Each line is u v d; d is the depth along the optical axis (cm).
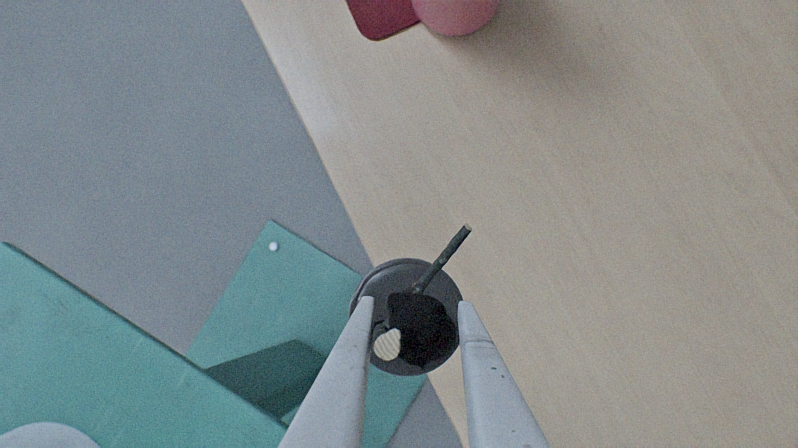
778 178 42.9
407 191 45.4
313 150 140.0
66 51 148.7
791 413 41.3
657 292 42.9
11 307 52.6
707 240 43.0
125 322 51.6
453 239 17.8
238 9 145.4
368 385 131.9
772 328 41.9
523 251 44.1
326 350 133.6
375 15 46.7
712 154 43.5
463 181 45.1
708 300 42.5
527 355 43.3
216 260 139.5
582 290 43.4
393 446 131.3
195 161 142.5
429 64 46.3
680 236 43.2
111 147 145.0
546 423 42.7
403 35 46.7
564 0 45.8
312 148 140.1
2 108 148.7
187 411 50.2
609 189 44.0
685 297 42.7
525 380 43.2
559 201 44.2
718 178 43.3
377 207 45.5
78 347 51.7
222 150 142.2
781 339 41.8
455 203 45.0
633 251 43.4
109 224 143.0
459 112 45.7
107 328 51.6
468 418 14.5
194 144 143.0
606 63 45.0
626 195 43.8
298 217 138.7
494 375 14.8
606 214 43.8
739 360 41.9
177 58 145.7
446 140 45.5
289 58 47.5
